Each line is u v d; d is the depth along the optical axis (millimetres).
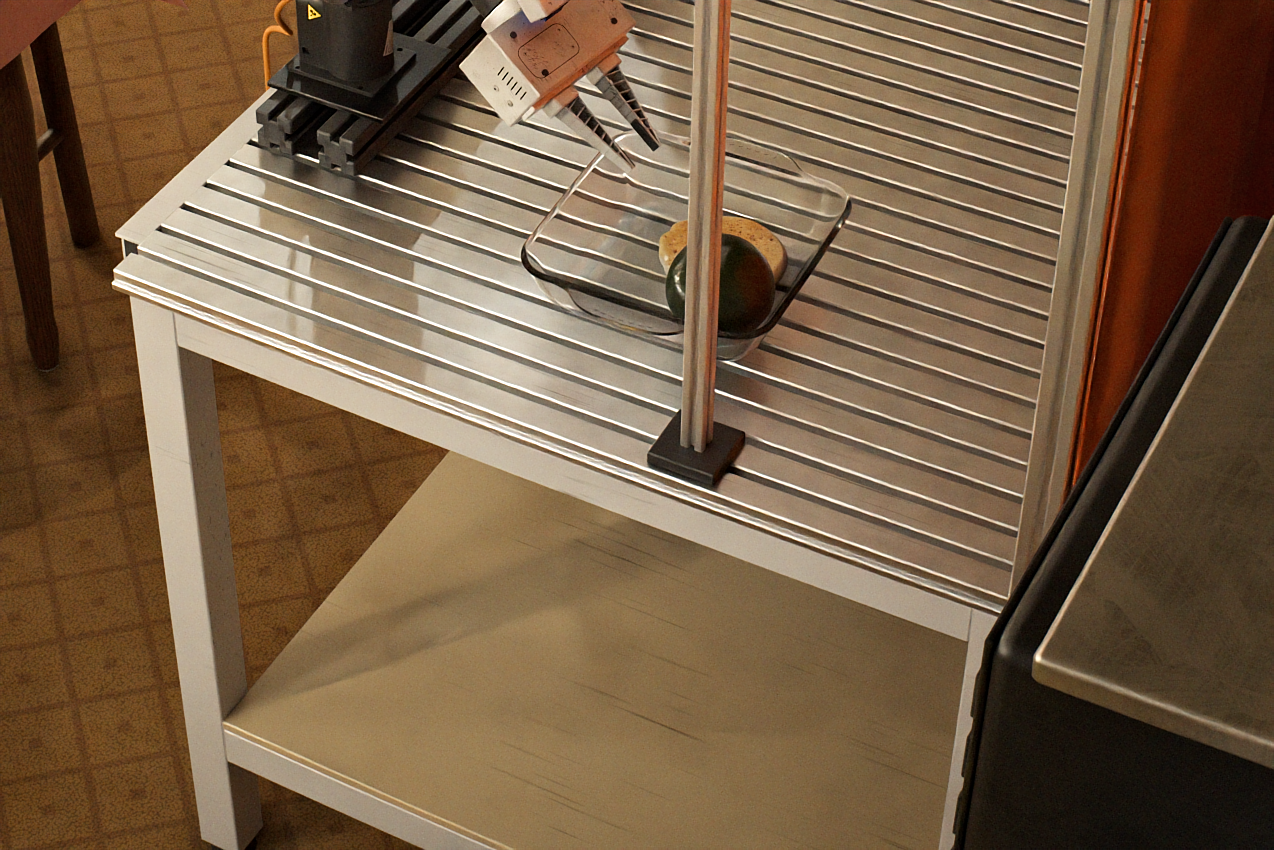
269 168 2464
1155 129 1756
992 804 1135
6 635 3050
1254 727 1039
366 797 2574
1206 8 1845
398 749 2603
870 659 2690
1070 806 1110
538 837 2508
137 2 4155
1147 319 1925
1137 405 1209
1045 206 2403
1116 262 1805
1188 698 1053
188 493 2466
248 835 2762
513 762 2587
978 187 2431
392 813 2566
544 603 2766
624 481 2139
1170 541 1128
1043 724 1094
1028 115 2512
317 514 3215
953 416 2168
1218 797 1063
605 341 2255
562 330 2268
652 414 2178
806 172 2445
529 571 2806
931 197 2417
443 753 2598
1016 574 1973
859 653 2697
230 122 3888
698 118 1950
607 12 2348
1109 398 1892
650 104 2538
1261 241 1299
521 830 2515
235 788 2704
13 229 3302
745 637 2720
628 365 2238
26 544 3175
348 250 2363
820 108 2529
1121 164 1771
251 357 2317
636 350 2245
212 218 2415
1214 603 1097
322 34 2486
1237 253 1295
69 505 3231
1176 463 1169
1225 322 1247
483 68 2307
